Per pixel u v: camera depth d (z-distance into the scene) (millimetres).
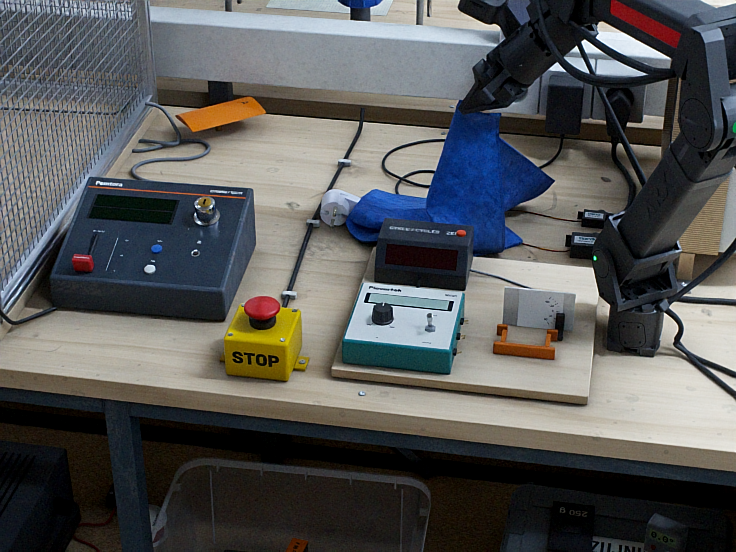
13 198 1900
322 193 1949
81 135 2052
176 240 1724
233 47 2105
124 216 1754
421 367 1579
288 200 1933
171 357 1632
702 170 1423
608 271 1590
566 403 1560
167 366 1618
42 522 2234
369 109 2180
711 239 1715
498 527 2348
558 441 1526
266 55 2102
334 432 1591
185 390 1583
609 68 1985
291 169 2006
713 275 1775
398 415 1547
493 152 1769
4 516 2171
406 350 1570
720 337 1664
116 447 1663
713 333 1671
